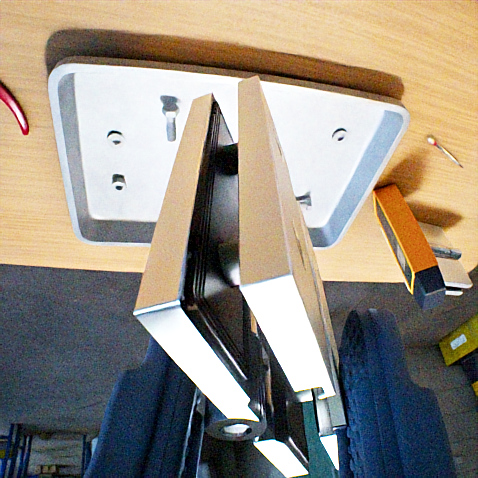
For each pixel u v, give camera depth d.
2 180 0.326
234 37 0.261
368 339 0.083
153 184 0.361
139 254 0.445
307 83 0.275
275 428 0.095
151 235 0.391
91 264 0.447
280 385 0.108
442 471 0.058
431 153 0.380
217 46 0.264
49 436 4.488
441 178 0.414
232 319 0.076
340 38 0.270
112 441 0.063
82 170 0.330
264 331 0.059
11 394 3.192
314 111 0.321
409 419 0.066
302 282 0.062
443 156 0.386
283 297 0.054
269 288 0.053
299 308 0.056
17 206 0.354
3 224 0.370
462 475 2.805
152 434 0.065
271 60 0.279
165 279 0.059
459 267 0.445
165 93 0.288
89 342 2.479
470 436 3.091
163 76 0.247
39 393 3.236
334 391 0.074
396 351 0.080
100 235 0.376
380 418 0.068
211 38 0.259
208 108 0.117
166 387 0.073
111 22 0.237
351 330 0.093
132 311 2.214
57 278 1.852
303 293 0.059
